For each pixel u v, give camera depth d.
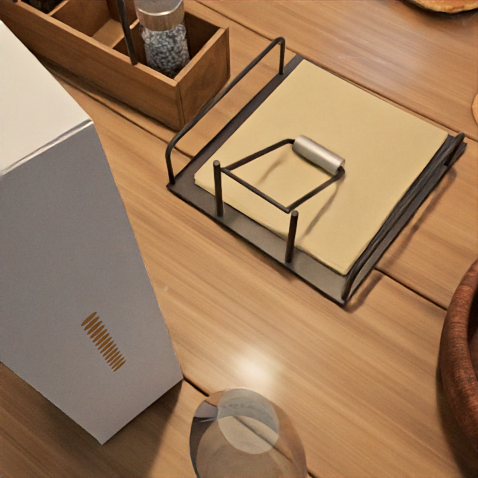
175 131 0.539
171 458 0.403
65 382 0.294
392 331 0.445
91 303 0.254
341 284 0.457
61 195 0.191
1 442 0.411
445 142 0.521
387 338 0.442
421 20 0.601
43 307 0.231
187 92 0.508
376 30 0.596
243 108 0.543
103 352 0.298
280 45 0.533
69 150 0.179
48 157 0.175
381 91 0.558
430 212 0.494
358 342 0.441
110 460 0.404
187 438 0.409
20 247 0.196
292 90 0.544
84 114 0.177
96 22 0.583
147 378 0.372
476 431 0.352
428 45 0.585
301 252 0.471
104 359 0.305
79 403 0.326
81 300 0.246
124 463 0.403
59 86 0.182
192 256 0.477
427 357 0.435
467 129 0.535
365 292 0.460
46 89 0.182
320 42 0.589
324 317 0.450
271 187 0.493
